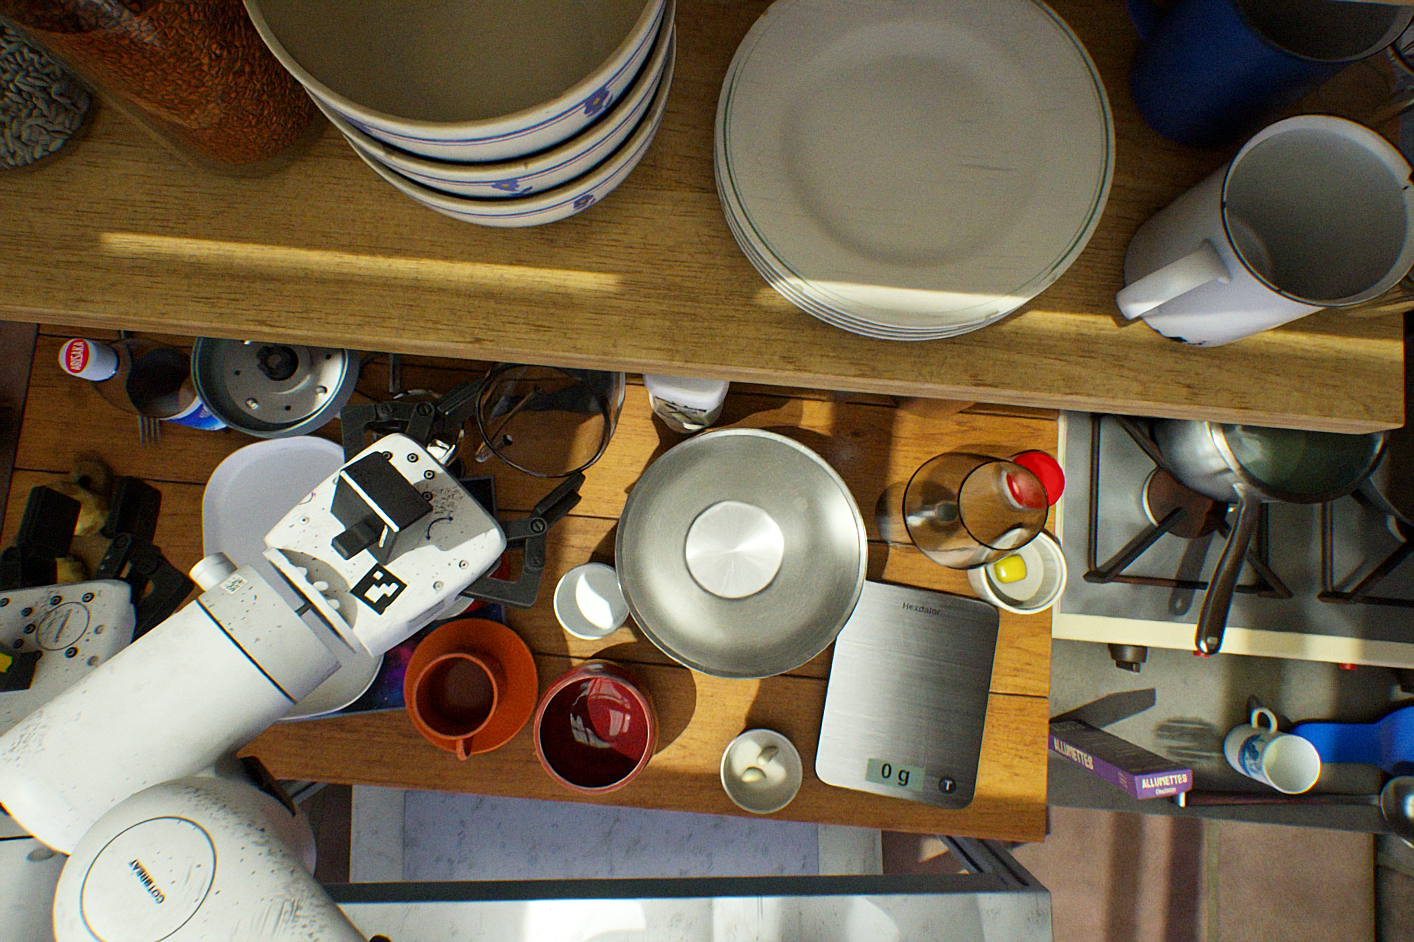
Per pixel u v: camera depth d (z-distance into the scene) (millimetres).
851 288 350
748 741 785
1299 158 341
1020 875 855
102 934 261
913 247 364
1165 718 896
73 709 328
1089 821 1655
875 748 775
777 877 859
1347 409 385
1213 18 337
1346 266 343
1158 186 397
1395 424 385
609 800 784
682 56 401
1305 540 856
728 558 809
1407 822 876
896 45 374
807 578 781
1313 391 386
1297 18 378
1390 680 904
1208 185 332
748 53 360
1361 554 855
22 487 811
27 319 402
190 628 354
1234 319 345
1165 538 854
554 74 321
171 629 355
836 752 774
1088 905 1637
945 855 1644
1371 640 847
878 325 353
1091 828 1654
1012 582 805
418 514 357
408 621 402
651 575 767
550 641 800
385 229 390
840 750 774
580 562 809
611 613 798
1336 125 319
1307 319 390
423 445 446
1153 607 846
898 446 826
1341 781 891
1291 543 855
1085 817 1656
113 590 432
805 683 798
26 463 814
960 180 369
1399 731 890
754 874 1397
